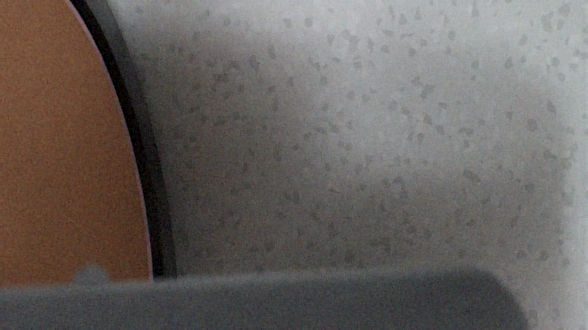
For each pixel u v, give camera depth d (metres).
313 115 0.178
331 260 0.181
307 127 0.178
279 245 0.182
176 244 0.185
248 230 0.183
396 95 0.175
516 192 0.173
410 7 0.172
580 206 0.172
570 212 0.172
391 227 0.178
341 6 0.174
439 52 0.172
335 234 0.180
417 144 0.175
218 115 0.181
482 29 0.171
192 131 0.182
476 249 0.176
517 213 0.174
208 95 0.180
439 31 0.172
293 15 0.176
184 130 0.182
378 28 0.174
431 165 0.175
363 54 0.175
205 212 0.183
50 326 0.050
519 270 0.175
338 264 0.181
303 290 0.052
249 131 0.180
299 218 0.181
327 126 0.177
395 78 0.174
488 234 0.175
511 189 0.174
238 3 0.177
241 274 0.184
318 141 0.178
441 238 0.177
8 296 0.053
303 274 0.053
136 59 0.182
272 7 0.176
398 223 0.178
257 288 0.052
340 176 0.178
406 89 0.174
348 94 0.176
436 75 0.173
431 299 0.050
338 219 0.179
